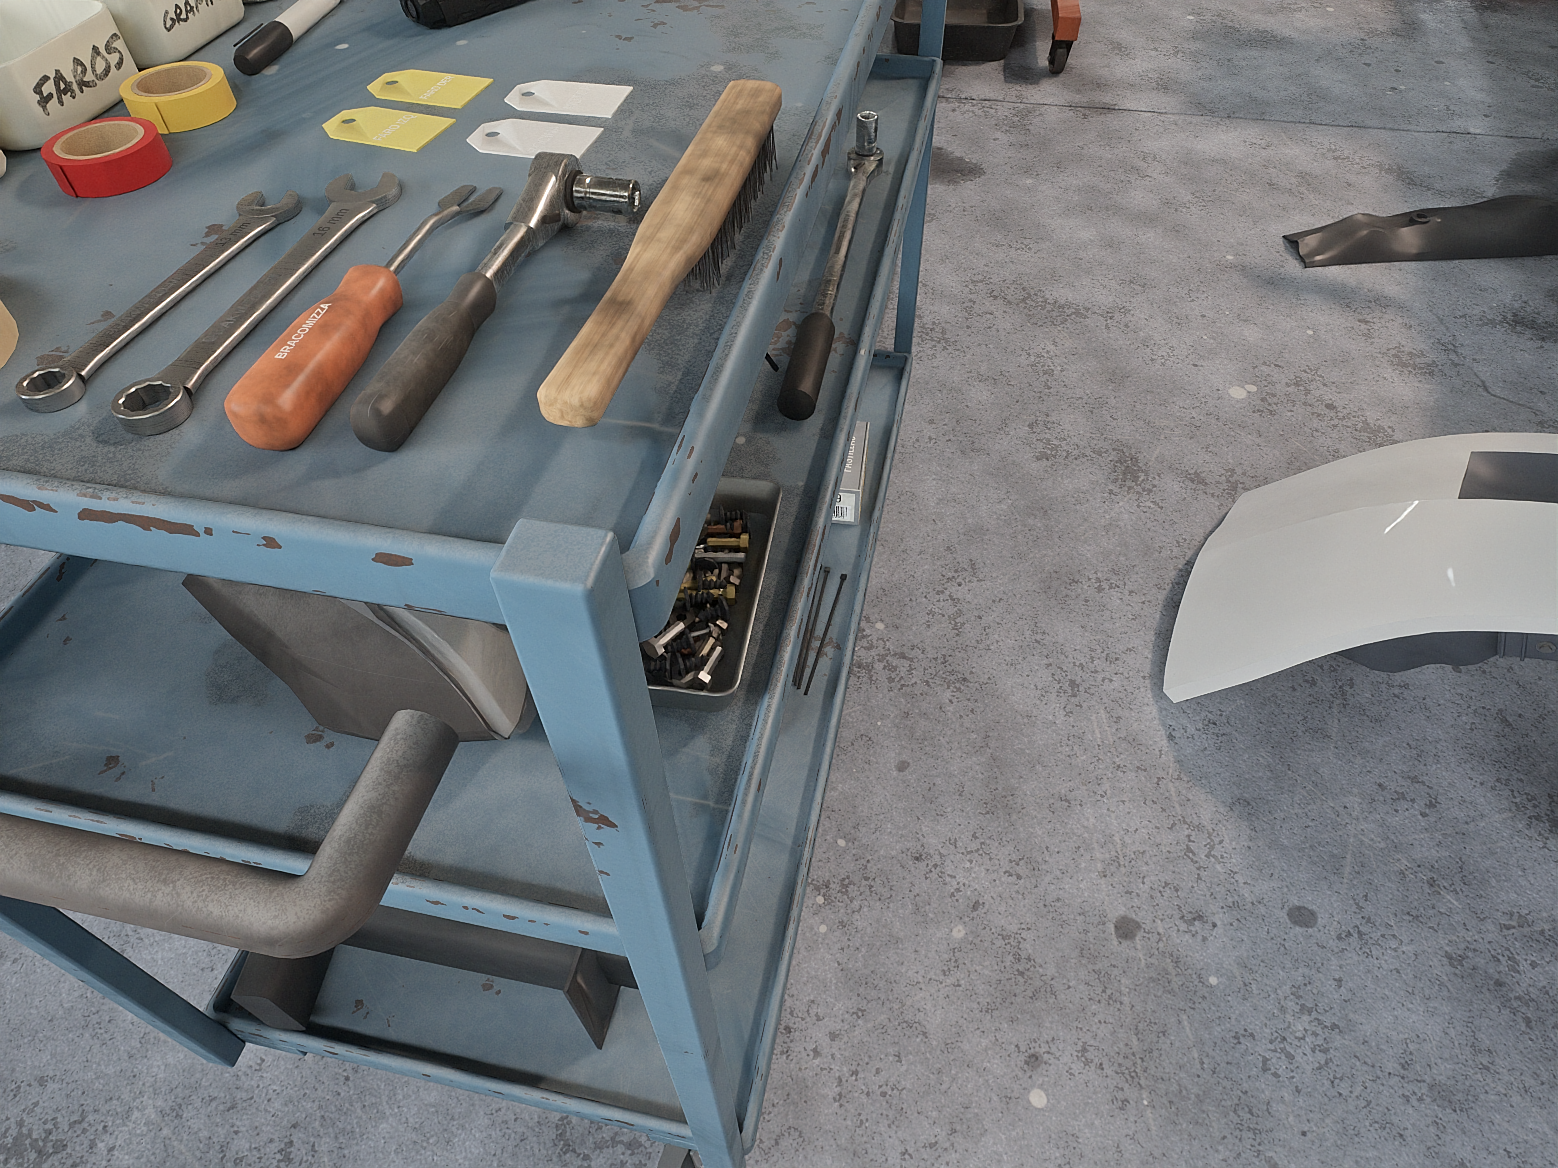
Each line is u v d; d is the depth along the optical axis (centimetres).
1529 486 126.3
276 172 52.7
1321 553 130.0
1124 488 167.8
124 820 58.2
